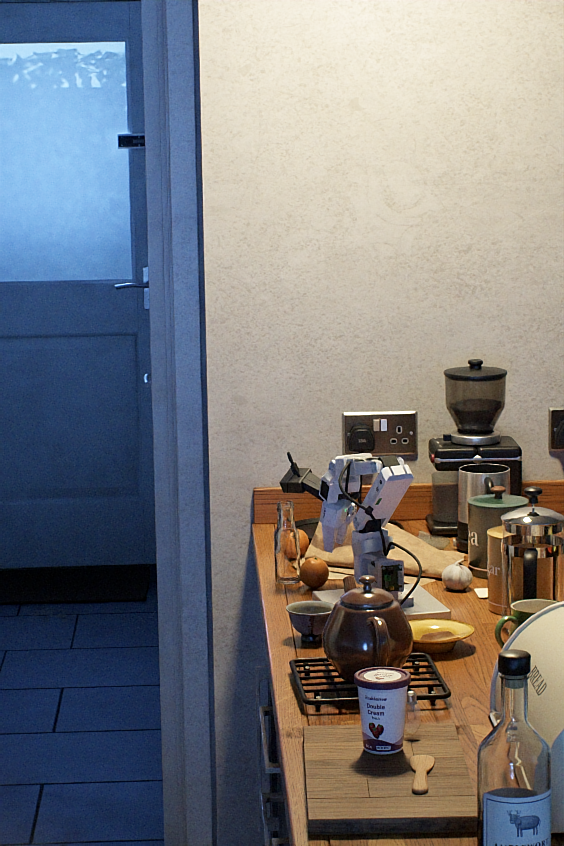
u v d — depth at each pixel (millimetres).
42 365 7310
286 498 3981
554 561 3160
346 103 3874
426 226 3921
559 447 3998
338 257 3924
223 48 3846
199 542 4219
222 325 3936
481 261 3937
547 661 2558
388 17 3850
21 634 6585
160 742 5520
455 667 3033
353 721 2792
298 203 3902
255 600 4033
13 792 5159
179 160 4083
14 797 5124
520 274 3945
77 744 5515
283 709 2851
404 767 2551
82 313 7280
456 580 3449
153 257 4263
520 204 3922
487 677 2982
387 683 2568
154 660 6276
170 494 4272
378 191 3905
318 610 3214
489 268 3940
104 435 7363
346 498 3386
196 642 4255
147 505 7410
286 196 3899
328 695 2910
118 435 7365
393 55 3863
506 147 3902
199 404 4169
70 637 6542
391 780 2506
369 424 3973
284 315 3938
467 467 3766
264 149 3882
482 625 3254
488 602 3338
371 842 2362
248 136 3876
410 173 3902
